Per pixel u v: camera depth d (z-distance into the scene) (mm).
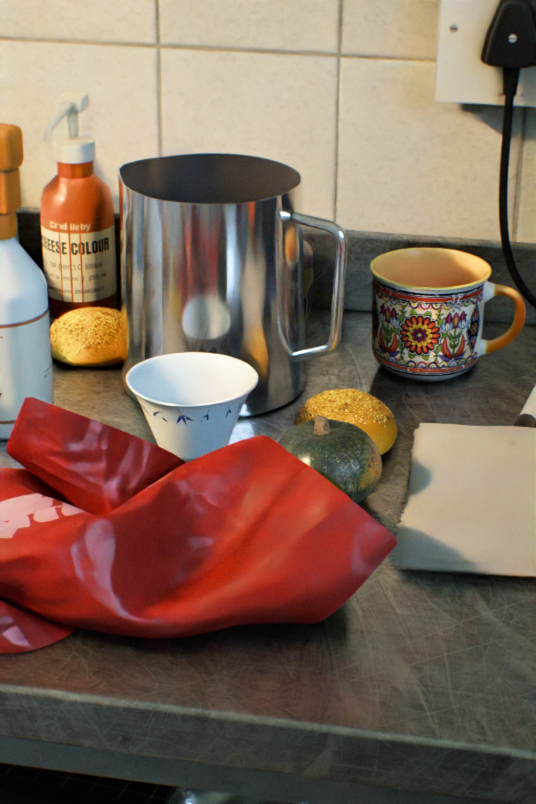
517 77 1226
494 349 1242
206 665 886
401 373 1233
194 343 1148
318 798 907
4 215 1088
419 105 1313
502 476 1073
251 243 1123
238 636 913
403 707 852
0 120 1393
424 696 861
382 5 1285
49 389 1149
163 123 1364
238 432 1156
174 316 1144
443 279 1274
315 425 1045
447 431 1101
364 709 850
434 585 965
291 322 1175
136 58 1344
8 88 1379
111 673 879
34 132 1391
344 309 1376
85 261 1321
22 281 1101
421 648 903
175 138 1368
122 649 900
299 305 1183
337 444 1029
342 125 1333
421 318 1203
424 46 1292
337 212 1367
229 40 1322
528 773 822
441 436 1098
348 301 1371
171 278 1133
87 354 1245
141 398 1070
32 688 866
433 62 1297
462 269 1262
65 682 871
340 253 1136
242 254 1124
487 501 1042
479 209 1341
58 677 875
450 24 1235
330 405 1116
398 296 1204
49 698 864
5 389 1121
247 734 848
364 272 1357
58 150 1297
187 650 900
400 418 1180
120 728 863
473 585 966
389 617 933
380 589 961
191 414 1065
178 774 920
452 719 843
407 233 1362
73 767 933
